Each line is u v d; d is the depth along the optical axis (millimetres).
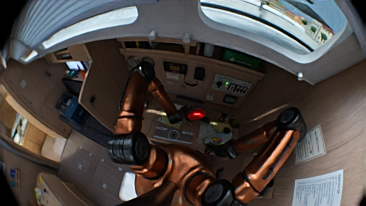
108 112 824
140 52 754
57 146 1347
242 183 244
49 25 113
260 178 228
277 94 522
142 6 176
